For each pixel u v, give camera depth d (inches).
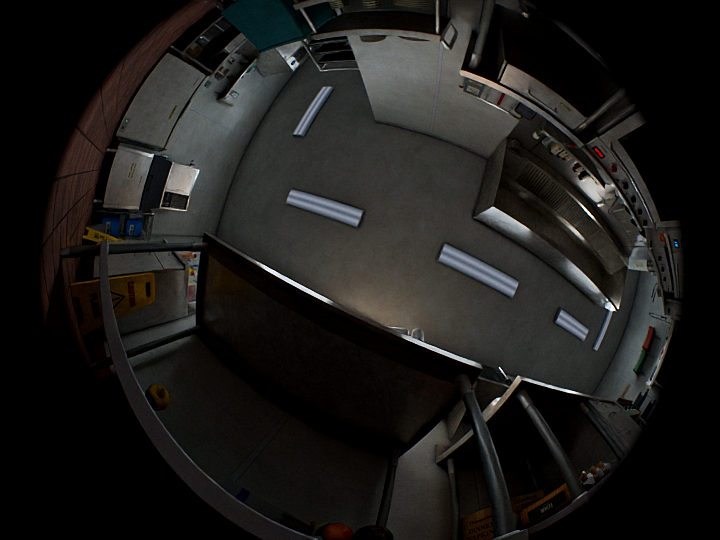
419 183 83.98
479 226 79.23
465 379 20.51
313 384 29.24
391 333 23.63
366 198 90.81
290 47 50.13
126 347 15.50
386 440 27.12
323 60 47.55
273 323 29.70
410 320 91.71
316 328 27.72
